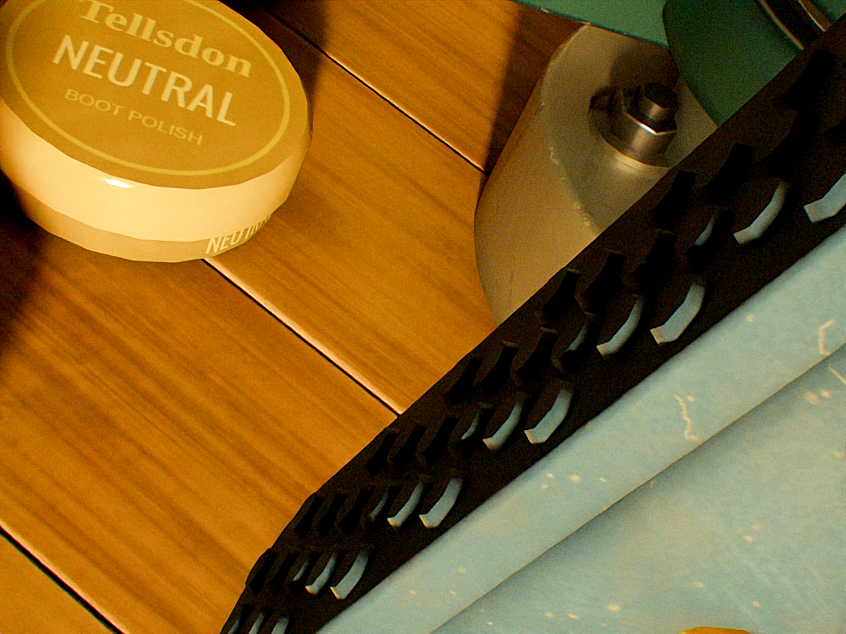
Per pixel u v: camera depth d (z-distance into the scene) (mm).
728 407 59
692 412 59
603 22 379
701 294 59
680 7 361
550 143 379
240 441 348
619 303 65
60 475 327
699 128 374
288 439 353
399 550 74
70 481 327
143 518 327
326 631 77
